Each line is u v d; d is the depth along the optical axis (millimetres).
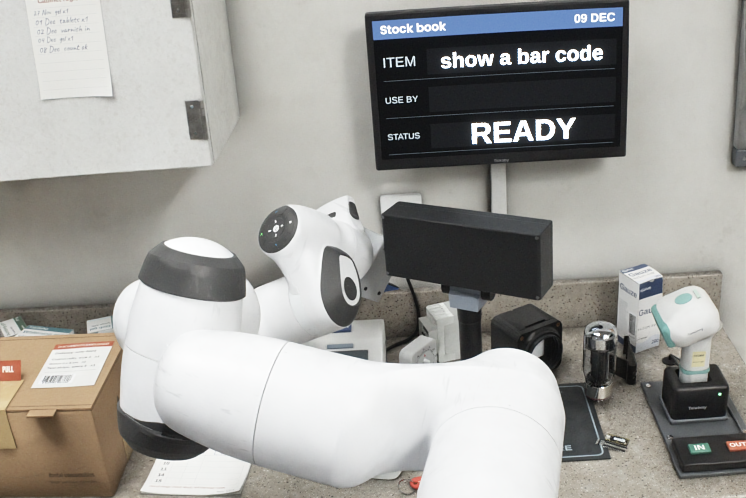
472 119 1430
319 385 744
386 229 1278
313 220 1247
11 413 1242
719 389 1315
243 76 1486
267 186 1564
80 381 1296
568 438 1340
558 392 809
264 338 789
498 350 835
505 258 1199
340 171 1549
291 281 1229
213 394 749
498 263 1207
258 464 770
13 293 1665
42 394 1271
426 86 1410
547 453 718
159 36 1214
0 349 1399
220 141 1348
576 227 1577
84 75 1238
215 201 1578
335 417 732
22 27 1213
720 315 1639
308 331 1243
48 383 1296
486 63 1392
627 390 1443
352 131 1519
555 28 1367
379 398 746
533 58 1386
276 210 1255
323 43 1460
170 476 1329
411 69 1400
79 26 1210
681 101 1479
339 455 733
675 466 1254
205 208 1584
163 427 838
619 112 1417
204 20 1278
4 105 1259
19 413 1242
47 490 1297
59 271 1643
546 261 1198
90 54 1226
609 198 1553
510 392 761
